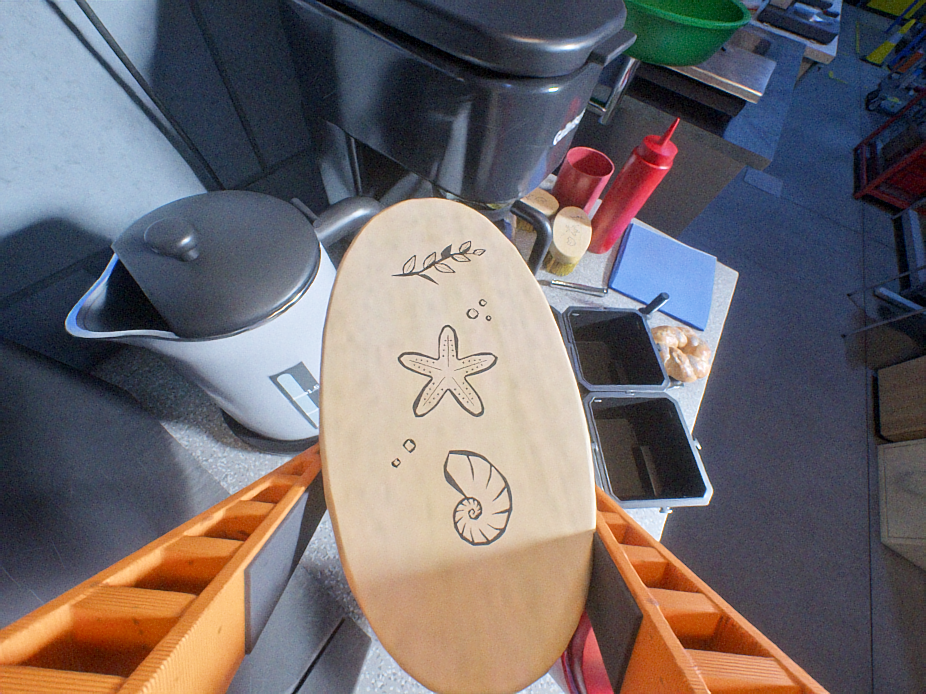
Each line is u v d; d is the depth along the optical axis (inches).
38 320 11.90
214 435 13.45
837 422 59.49
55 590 4.33
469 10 7.30
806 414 59.51
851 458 56.17
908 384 58.85
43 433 6.93
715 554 45.91
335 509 2.52
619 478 14.57
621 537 2.73
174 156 12.45
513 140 8.94
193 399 14.05
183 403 13.92
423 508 2.56
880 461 56.11
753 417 57.79
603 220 19.86
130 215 12.37
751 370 62.96
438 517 2.54
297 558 2.56
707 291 20.79
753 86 32.01
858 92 152.30
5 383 7.45
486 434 2.85
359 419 2.83
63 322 12.55
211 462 12.95
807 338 69.09
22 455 5.95
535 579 2.41
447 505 2.58
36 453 6.26
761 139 33.83
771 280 77.04
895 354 70.00
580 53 7.62
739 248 81.65
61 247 11.30
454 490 2.64
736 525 48.23
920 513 47.67
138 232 7.62
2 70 8.45
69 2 8.69
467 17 7.09
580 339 17.86
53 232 10.92
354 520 2.49
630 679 1.98
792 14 57.32
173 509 8.18
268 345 7.87
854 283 80.44
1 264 10.37
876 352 69.58
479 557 2.45
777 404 59.80
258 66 13.03
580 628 6.61
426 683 2.13
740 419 57.26
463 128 8.82
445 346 3.20
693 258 22.34
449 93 8.31
